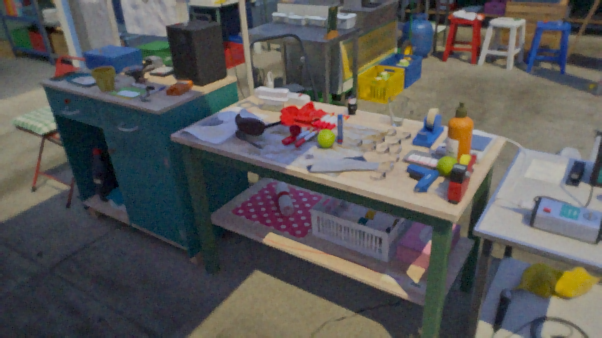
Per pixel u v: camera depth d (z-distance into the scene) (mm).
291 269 2286
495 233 1297
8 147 3742
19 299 2193
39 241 2593
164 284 2235
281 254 2391
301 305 2071
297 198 2295
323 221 1949
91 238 2594
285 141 1773
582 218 1248
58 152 3614
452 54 5505
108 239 2578
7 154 3626
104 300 2159
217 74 2198
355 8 3686
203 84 2150
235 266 2326
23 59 6275
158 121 1955
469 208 2676
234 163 1842
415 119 3851
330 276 2228
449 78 4735
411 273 1783
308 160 1667
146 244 2521
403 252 1820
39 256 2474
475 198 1860
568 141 3363
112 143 2241
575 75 4627
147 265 2366
